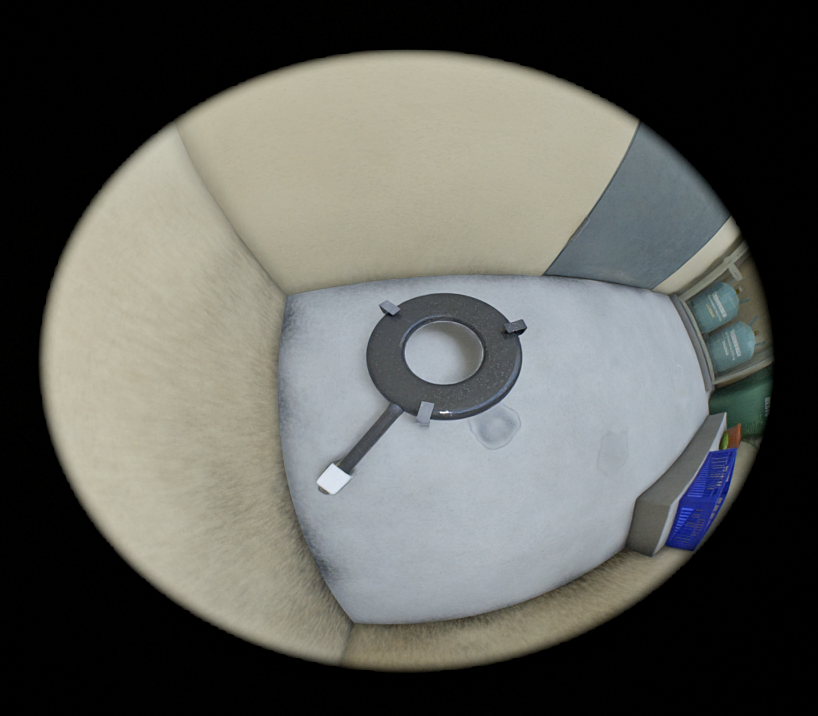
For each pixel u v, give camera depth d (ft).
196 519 0.368
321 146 0.524
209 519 0.435
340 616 0.515
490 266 1.785
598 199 0.787
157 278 0.431
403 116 0.390
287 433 1.361
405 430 1.390
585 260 1.615
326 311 1.735
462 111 0.335
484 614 0.557
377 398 1.470
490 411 1.435
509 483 1.230
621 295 1.949
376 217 1.139
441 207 1.096
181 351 0.619
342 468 1.111
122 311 0.280
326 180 0.772
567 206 0.959
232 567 0.319
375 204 1.026
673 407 1.340
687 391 1.400
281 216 0.948
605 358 1.591
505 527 1.084
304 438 1.353
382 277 1.817
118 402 0.253
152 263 0.376
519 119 0.315
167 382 0.519
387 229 1.263
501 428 1.387
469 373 1.539
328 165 0.668
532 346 1.625
